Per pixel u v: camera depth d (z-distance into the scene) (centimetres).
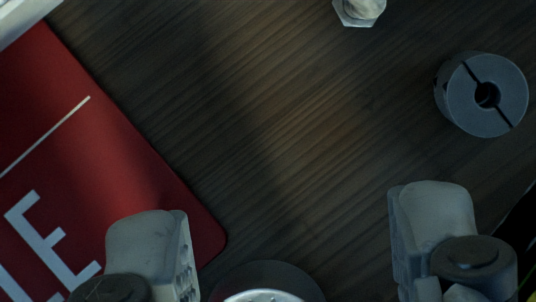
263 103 42.4
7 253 42.8
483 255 18.7
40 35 42.0
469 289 18.3
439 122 42.4
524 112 38.7
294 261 43.0
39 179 42.5
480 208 42.7
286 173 42.6
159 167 42.4
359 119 42.4
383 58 42.2
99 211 42.6
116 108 42.2
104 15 42.2
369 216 42.7
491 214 42.7
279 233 42.9
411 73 42.2
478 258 18.7
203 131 42.6
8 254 42.8
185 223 21.1
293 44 42.2
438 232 19.6
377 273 42.9
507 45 42.1
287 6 42.1
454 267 18.6
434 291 18.3
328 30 42.1
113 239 20.6
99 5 42.2
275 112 42.4
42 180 42.5
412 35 42.1
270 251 42.9
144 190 42.5
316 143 42.5
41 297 42.9
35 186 42.5
